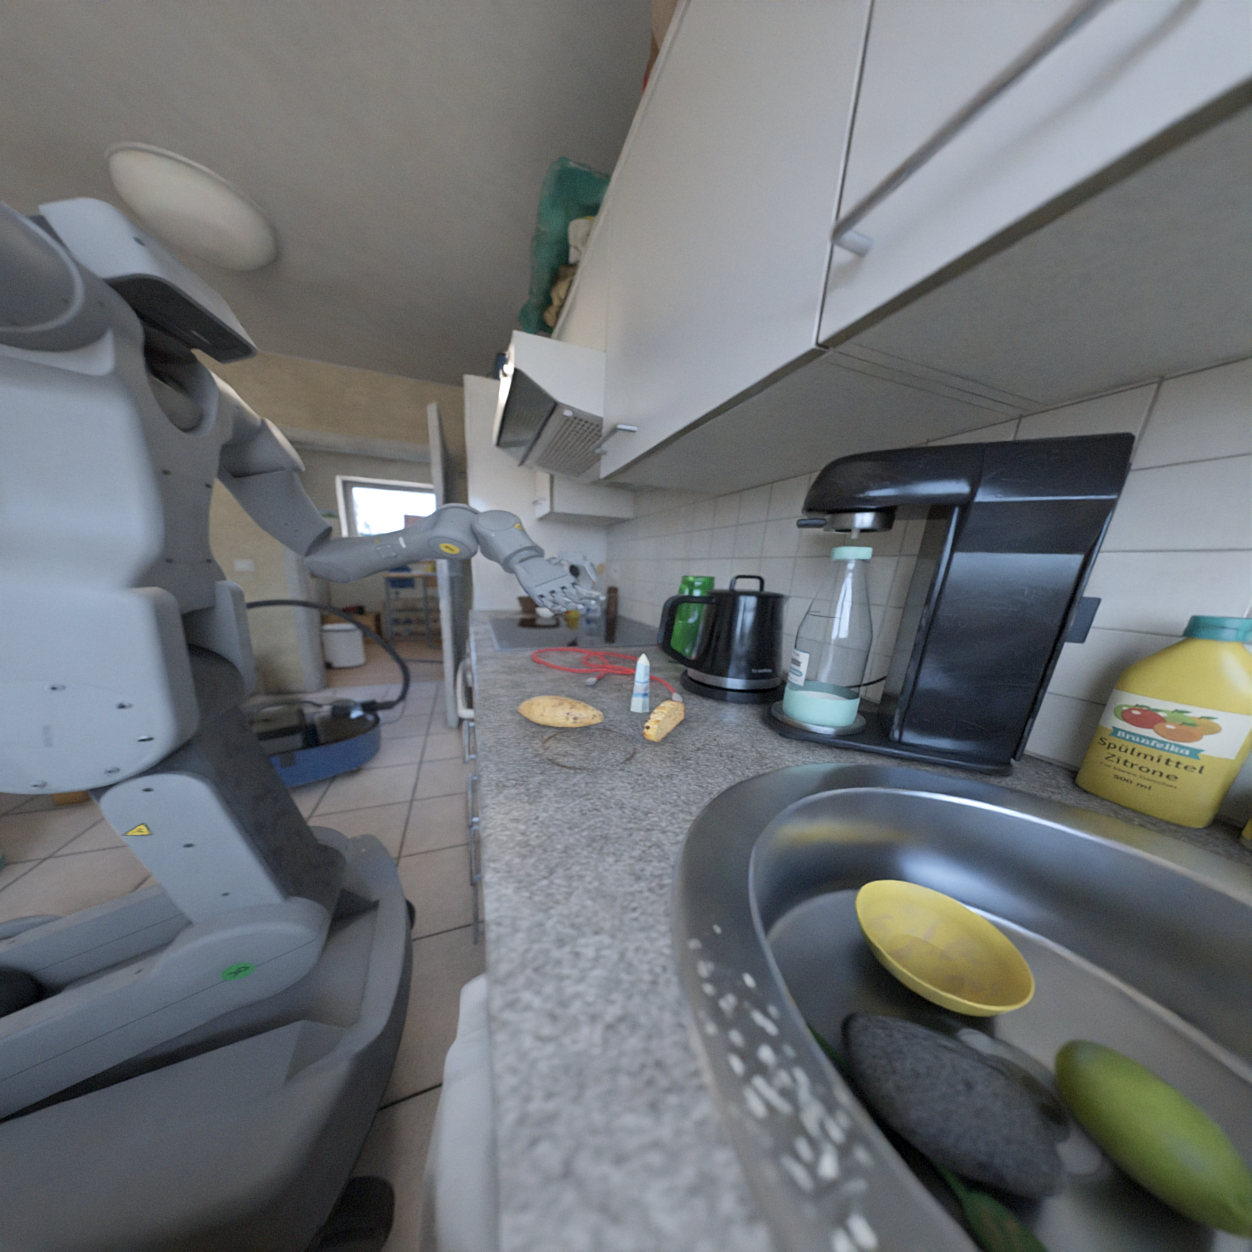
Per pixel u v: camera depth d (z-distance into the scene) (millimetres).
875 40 281
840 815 378
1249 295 265
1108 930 317
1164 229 218
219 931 442
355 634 3135
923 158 226
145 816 411
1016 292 269
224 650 494
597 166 1046
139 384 329
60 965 524
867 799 379
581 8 751
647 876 263
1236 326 296
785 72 357
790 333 364
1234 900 265
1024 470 351
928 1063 232
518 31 787
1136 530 389
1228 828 338
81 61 859
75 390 308
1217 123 168
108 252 301
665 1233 122
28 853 1122
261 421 552
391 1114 619
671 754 438
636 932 222
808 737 473
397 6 757
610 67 838
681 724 524
